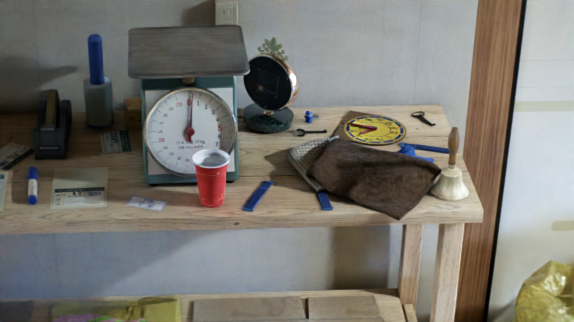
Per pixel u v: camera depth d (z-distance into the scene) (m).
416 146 2.821
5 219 2.522
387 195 2.602
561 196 3.247
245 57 2.605
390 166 2.638
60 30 2.857
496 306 3.418
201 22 2.875
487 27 2.938
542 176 3.210
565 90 3.084
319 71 2.964
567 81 3.071
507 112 3.062
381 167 2.637
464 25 2.931
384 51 2.950
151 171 2.625
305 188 2.655
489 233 3.245
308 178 2.659
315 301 3.204
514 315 3.440
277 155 2.781
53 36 2.863
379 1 2.883
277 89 2.845
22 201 2.585
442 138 2.867
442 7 2.903
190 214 2.553
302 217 2.564
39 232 2.534
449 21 2.923
